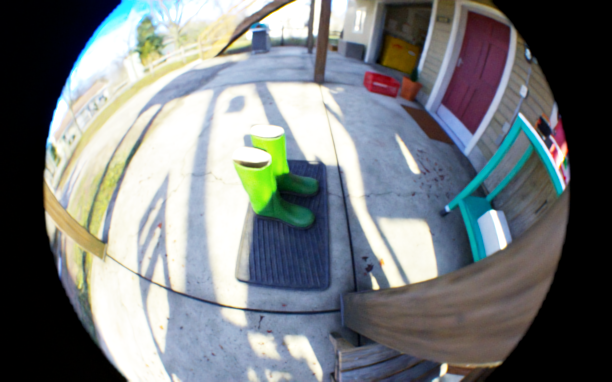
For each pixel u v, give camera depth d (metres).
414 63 3.547
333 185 0.916
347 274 0.636
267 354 0.403
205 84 2.044
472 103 1.123
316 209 0.810
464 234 0.739
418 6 1.285
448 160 1.187
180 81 2.535
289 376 0.340
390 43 3.176
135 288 0.421
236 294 0.551
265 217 0.730
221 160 0.988
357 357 0.239
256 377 0.318
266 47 3.685
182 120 1.330
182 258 0.601
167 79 3.130
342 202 0.853
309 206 0.823
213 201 0.806
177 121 1.326
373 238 0.739
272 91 1.691
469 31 0.553
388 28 3.003
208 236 0.689
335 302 0.562
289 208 0.717
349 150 1.106
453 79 1.310
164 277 0.520
